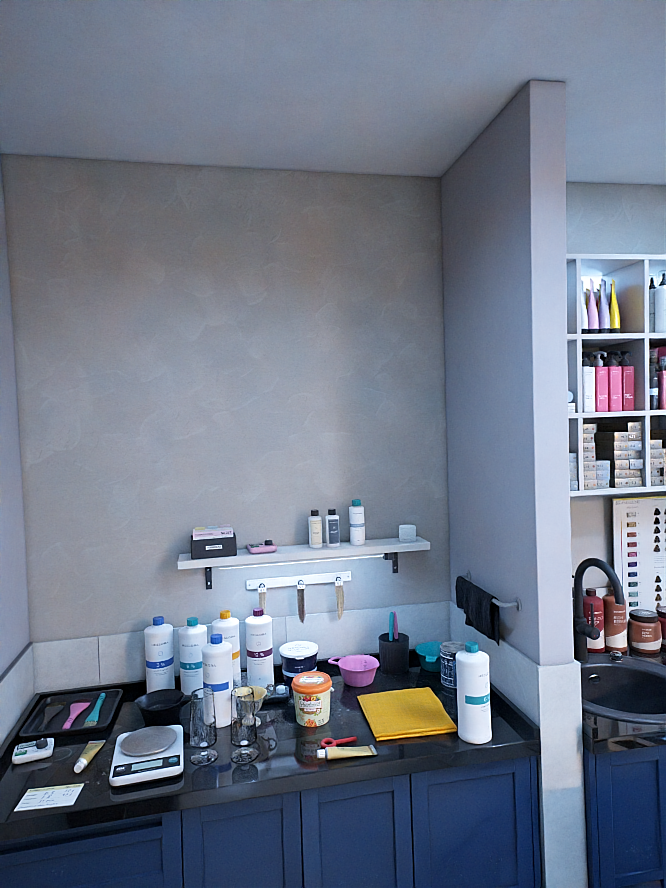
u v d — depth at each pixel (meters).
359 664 2.026
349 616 2.113
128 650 1.972
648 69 1.534
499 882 1.612
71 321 1.915
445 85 1.558
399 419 2.135
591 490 1.996
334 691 1.907
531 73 1.523
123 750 1.544
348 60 1.436
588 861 1.640
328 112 1.667
